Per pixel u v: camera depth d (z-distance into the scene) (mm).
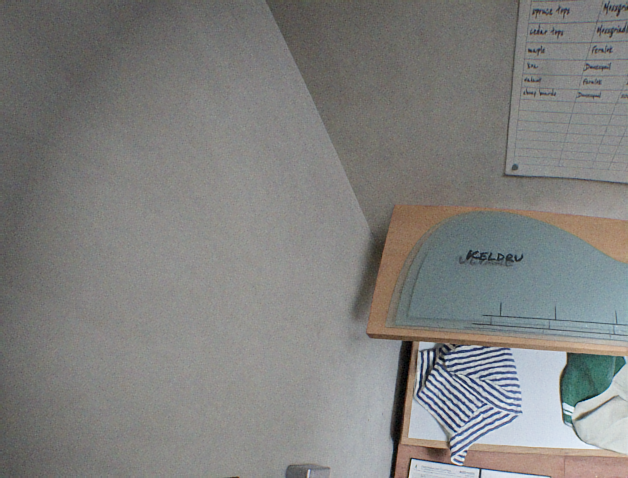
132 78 166
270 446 295
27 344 135
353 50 271
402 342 820
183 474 202
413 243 435
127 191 163
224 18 216
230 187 223
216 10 211
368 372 578
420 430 689
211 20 207
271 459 297
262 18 247
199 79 198
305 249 334
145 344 173
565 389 694
